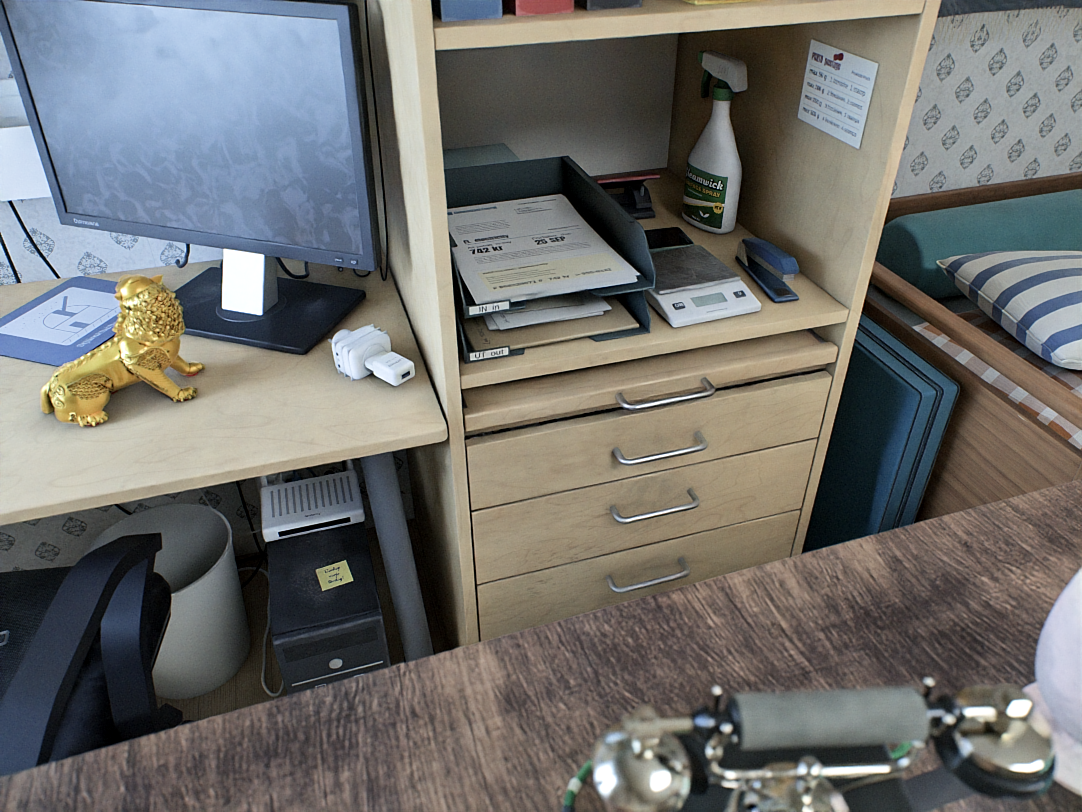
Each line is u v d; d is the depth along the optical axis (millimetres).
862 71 1050
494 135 1501
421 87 817
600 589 1334
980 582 740
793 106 1206
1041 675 581
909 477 1433
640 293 1110
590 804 574
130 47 1042
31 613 1139
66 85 1099
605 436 1152
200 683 1540
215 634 1501
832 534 1635
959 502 1440
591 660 671
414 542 1891
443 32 798
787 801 459
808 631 695
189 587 1398
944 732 437
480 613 1278
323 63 975
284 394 1097
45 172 1179
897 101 1003
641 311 1118
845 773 445
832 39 1098
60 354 1174
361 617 1271
